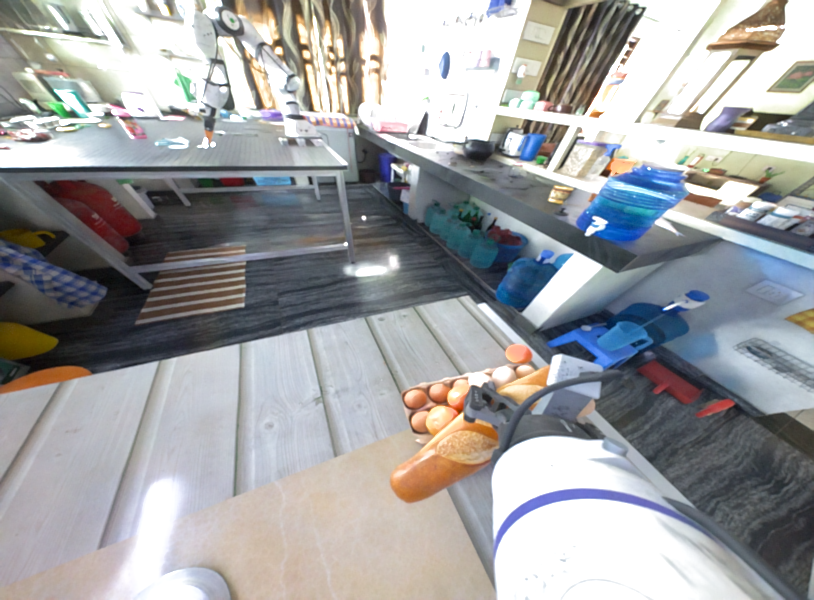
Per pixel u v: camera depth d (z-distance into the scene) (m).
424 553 0.330
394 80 3.111
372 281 1.784
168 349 1.219
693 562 0.082
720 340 1.196
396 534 0.341
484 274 1.898
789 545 0.834
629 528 0.093
